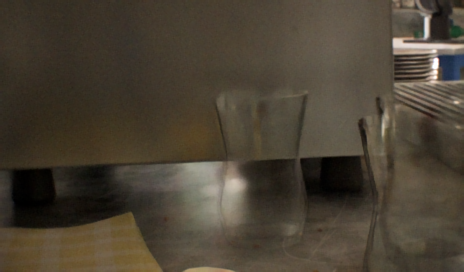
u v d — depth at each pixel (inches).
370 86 26.56
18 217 25.89
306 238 22.56
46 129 26.25
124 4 25.89
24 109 26.14
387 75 26.55
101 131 26.34
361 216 24.64
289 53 26.32
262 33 26.20
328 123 26.65
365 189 28.12
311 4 26.16
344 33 26.32
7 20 25.77
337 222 24.07
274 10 26.13
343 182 27.70
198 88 26.32
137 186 29.86
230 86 26.36
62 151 26.36
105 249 20.94
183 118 26.41
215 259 20.99
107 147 26.41
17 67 25.97
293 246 21.87
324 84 26.49
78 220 25.31
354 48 26.39
